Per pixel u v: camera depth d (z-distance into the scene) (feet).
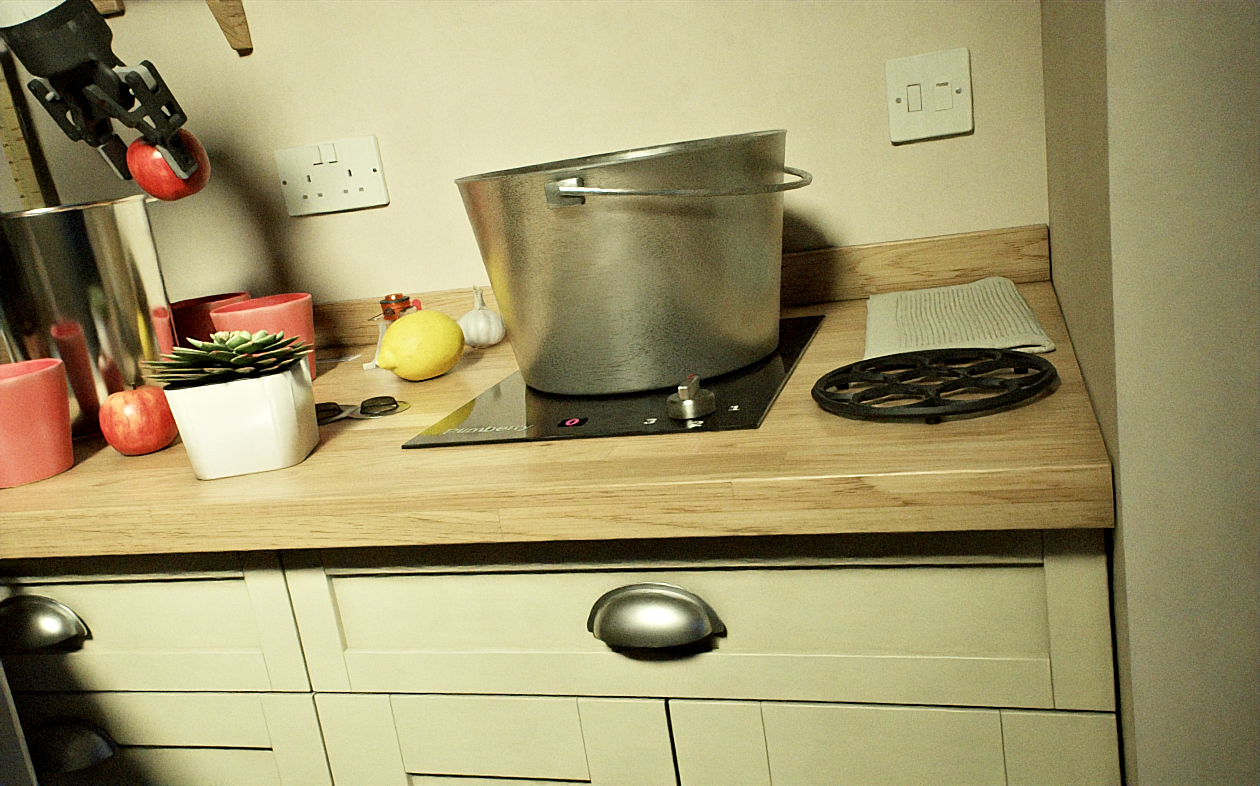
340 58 4.530
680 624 2.548
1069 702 2.401
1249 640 2.037
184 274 5.044
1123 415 1.988
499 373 3.788
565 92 4.297
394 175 4.606
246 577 2.967
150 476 3.113
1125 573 2.069
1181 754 2.133
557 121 4.338
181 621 3.110
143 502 2.861
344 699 2.988
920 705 2.522
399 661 2.900
